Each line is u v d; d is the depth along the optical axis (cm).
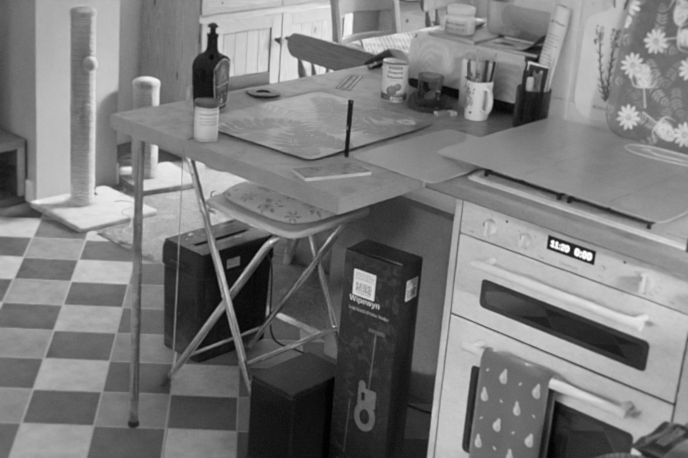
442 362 312.4
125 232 498.3
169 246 394.2
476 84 342.1
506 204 286.4
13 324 414.9
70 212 507.4
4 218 502.5
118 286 449.5
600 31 329.9
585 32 332.9
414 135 328.3
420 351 383.8
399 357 322.5
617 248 269.6
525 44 357.4
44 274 454.4
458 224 300.0
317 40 439.0
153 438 354.6
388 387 323.4
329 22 624.7
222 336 402.6
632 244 267.0
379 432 328.7
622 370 278.1
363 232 389.2
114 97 535.0
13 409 363.7
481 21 371.9
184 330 398.9
